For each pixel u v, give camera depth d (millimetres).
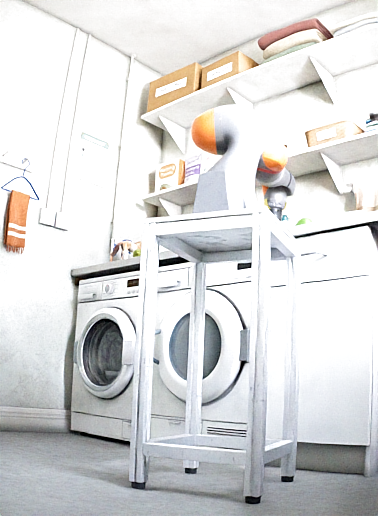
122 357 2446
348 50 2491
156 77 3662
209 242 1741
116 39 3278
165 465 1852
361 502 1214
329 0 2771
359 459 1674
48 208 2842
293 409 1606
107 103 3282
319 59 2600
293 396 1616
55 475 1463
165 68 3619
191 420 1743
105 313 2601
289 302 1696
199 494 1353
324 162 2589
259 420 1290
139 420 1426
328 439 1707
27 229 2743
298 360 1663
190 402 1756
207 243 1754
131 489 1369
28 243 2737
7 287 2608
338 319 1788
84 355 2688
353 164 2570
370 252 1771
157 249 1563
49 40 2973
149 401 1459
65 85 3029
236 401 2023
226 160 1647
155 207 3493
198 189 1593
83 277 2938
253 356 1338
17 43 2793
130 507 1151
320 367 1795
